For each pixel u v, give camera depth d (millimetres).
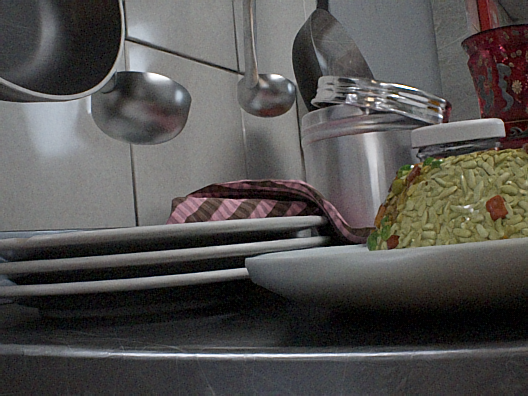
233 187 368
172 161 689
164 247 309
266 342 201
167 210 674
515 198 208
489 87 473
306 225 329
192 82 735
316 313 266
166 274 312
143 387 208
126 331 257
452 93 2093
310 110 744
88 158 584
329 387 180
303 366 184
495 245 162
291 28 963
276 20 925
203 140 742
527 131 453
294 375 185
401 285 177
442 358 167
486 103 481
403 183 242
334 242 386
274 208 361
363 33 2261
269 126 875
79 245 285
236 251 294
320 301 208
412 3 2184
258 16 881
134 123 467
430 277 171
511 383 159
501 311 214
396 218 236
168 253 282
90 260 278
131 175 633
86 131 585
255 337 214
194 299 325
